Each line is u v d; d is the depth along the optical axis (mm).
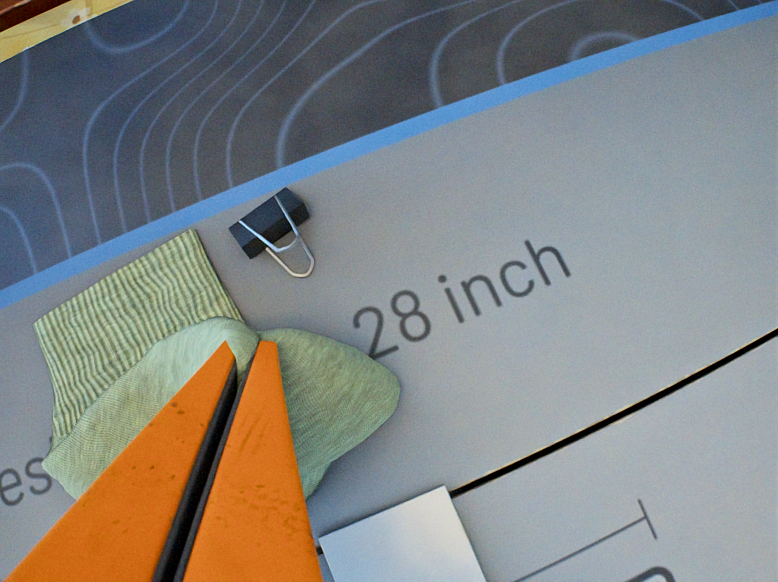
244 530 87
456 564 166
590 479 173
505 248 195
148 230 200
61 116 215
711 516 169
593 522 170
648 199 199
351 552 167
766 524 167
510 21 221
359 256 195
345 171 204
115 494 91
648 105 209
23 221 203
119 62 221
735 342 184
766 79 213
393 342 187
